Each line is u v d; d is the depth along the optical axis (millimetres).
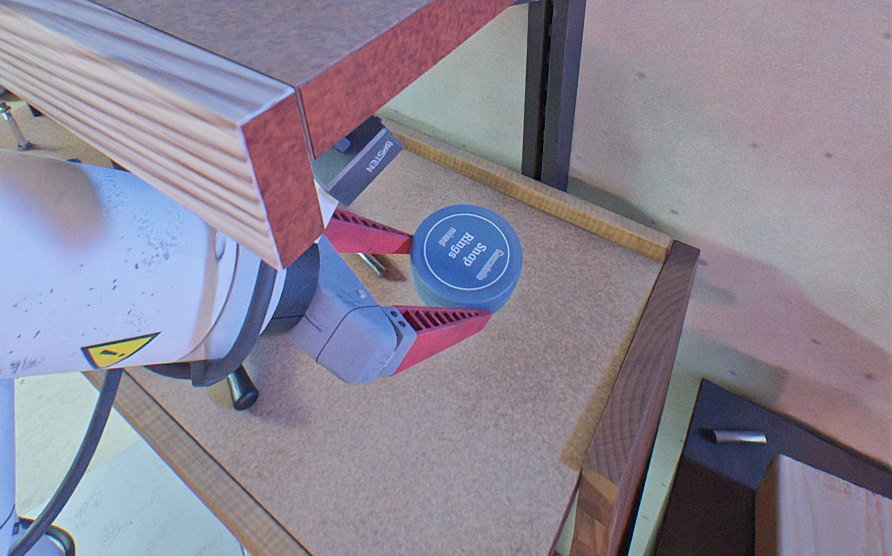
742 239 539
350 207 595
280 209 134
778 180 491
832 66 426
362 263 533
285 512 364
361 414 416
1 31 185
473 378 437
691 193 548
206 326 224
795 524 446
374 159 276
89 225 191
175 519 590
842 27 410
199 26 157
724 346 613
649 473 802
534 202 587
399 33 159
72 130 190
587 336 465
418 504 367
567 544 1059
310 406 421
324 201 275
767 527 471
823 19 415
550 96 535
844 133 443
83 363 196
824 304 521
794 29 429
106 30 156
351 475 382
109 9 170
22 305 171
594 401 421
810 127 455
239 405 410
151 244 206
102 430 259
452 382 435
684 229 572
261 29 155
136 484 618
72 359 191
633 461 417
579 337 465
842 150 449
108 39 151
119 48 146
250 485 378
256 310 204
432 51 177
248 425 410
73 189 195
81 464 256
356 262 534
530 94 548
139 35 153
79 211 191
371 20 158
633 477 461
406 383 435
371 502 368
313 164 274
